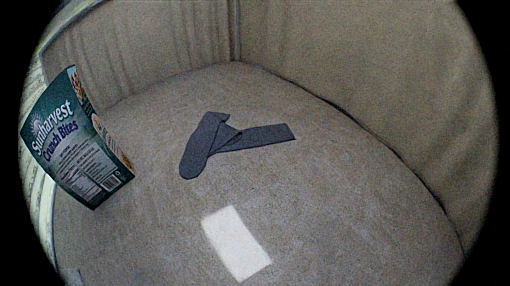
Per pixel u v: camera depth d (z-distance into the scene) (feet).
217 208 0.764
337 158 1.036
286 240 0.640
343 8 0.857
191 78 2.165
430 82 0.502
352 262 0.489
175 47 1.968
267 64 2.280
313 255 0.565
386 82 0.916
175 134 1.192
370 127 1.254
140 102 1.684
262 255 0.582
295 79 2.007
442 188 0.519
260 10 1.761
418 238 0.414
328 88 1.589
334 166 0.983
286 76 2.073
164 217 0.677
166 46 1.849
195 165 0.956
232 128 1.162
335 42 1.179
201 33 2.089
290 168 0.977
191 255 0.545
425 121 0.675
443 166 0.517
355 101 1.362
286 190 0.860
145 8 1.098
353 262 0.487
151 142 1.113
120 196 0.700
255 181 0.904
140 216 0.642
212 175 0.922
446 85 0.346
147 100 1.706
